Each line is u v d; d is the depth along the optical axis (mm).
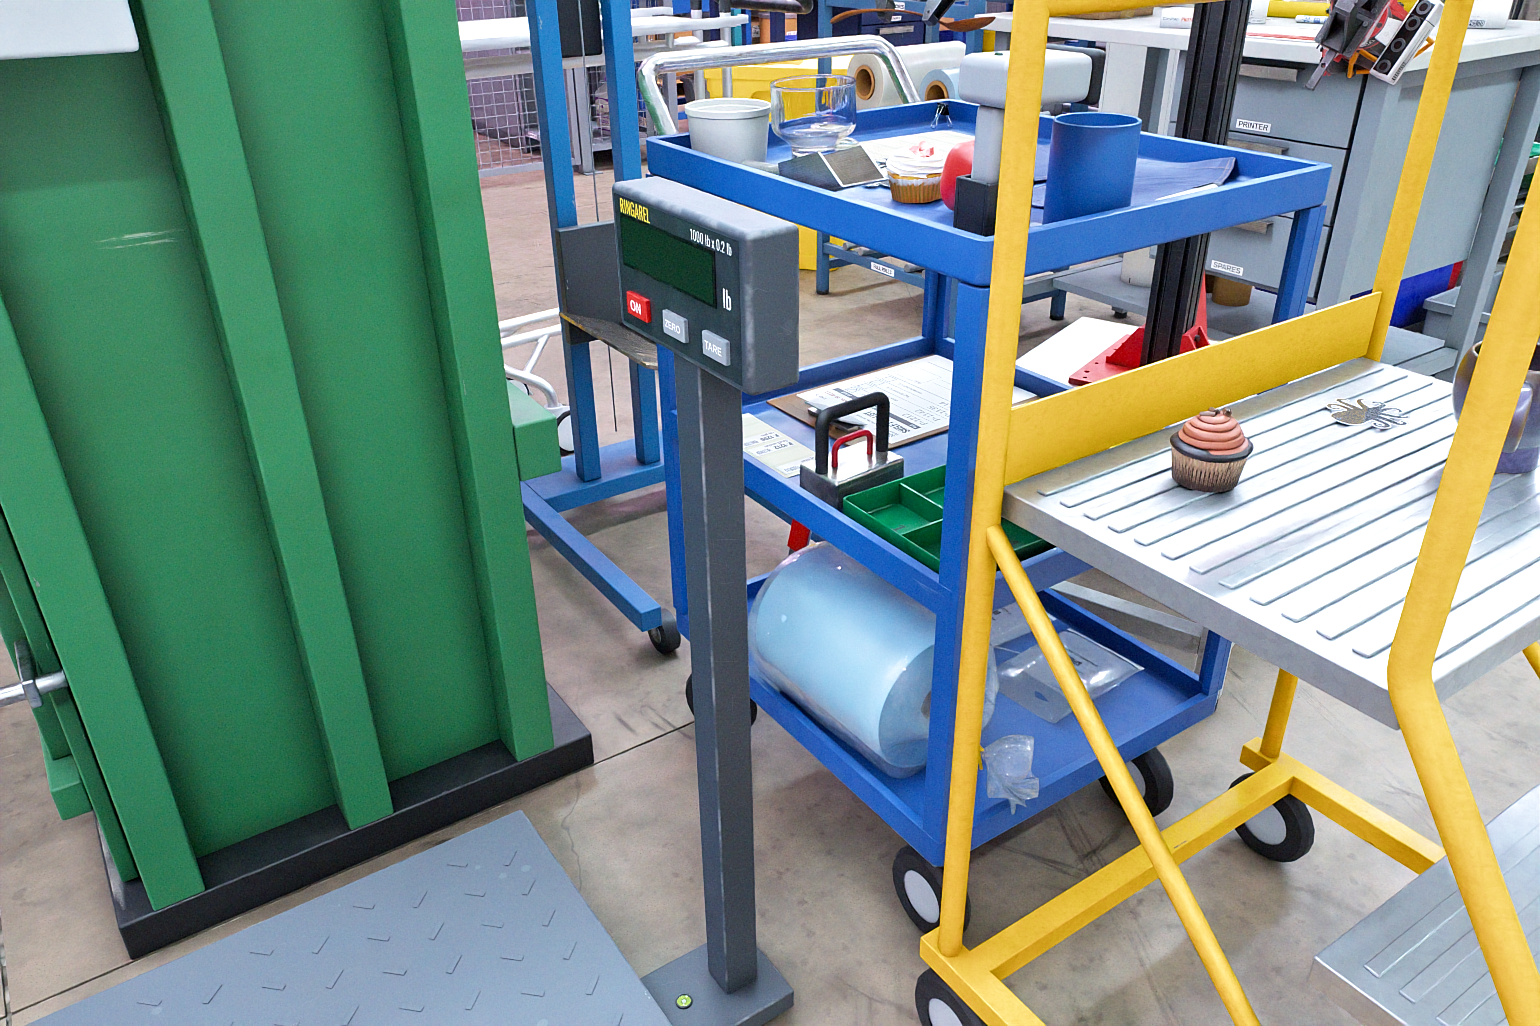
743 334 876
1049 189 1083
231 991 1316
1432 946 848
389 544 1489
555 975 1327
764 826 1630
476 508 1475
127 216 1181
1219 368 1094
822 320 3588
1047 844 1593
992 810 1327
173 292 1232
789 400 1636
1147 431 1068
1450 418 1098
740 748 1179
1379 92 2158
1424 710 690
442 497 1506
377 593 1507
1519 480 982
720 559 1061
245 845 1529
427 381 1432
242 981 1328
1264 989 1381
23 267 1148
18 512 1169
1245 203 1139
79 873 1571
